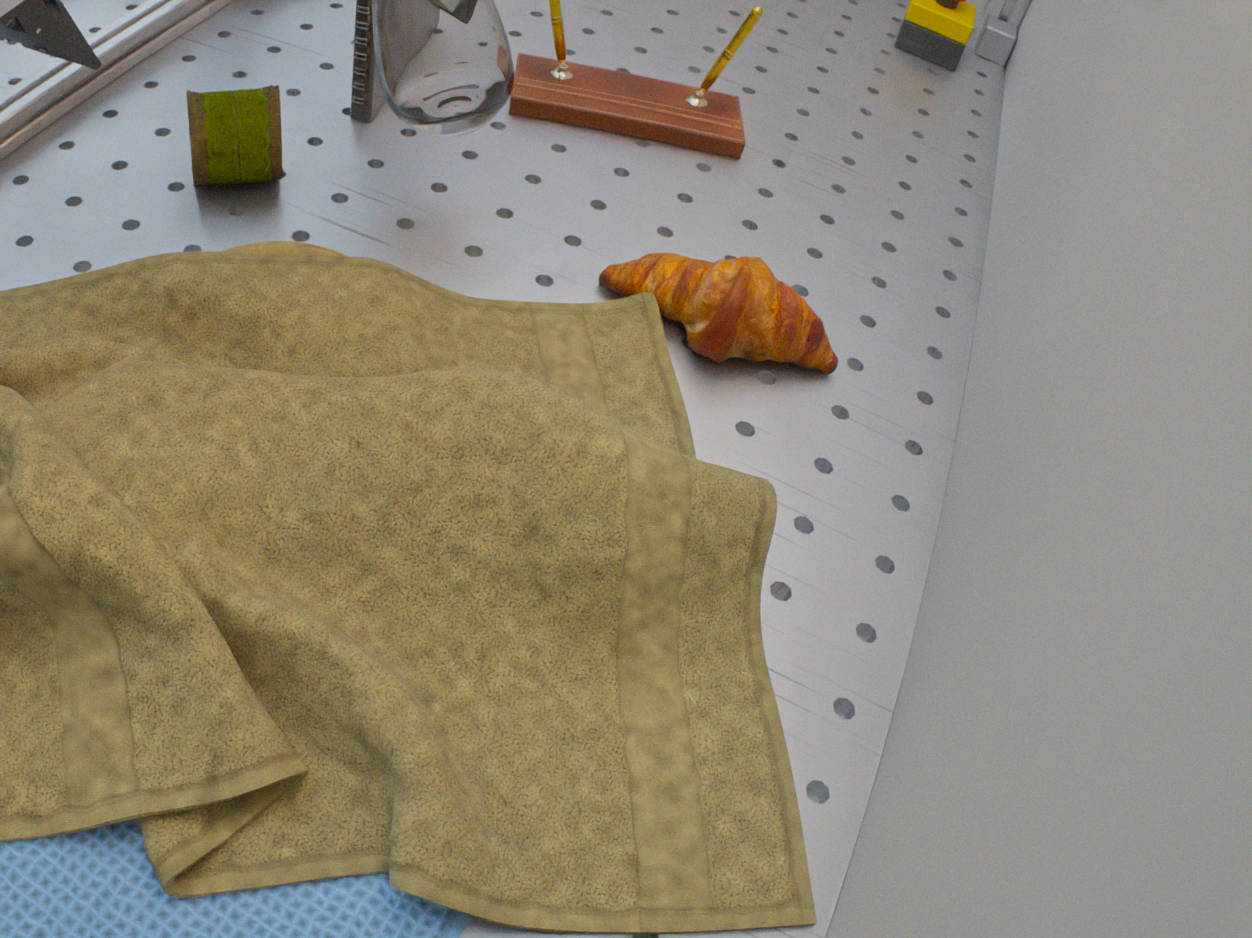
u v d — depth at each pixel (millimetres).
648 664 489
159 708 440
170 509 472
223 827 427
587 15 911
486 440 484
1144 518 293
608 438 486
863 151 808
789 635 514
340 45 843
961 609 453
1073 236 499
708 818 448
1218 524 242
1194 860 191
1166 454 293
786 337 608
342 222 692
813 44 925
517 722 470
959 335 671
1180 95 392
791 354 616
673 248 700
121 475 480
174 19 821
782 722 484
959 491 547
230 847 426
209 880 416
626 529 476
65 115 760
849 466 588
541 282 678
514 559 487
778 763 466
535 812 444
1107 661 279
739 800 454
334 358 572
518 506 484
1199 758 207
